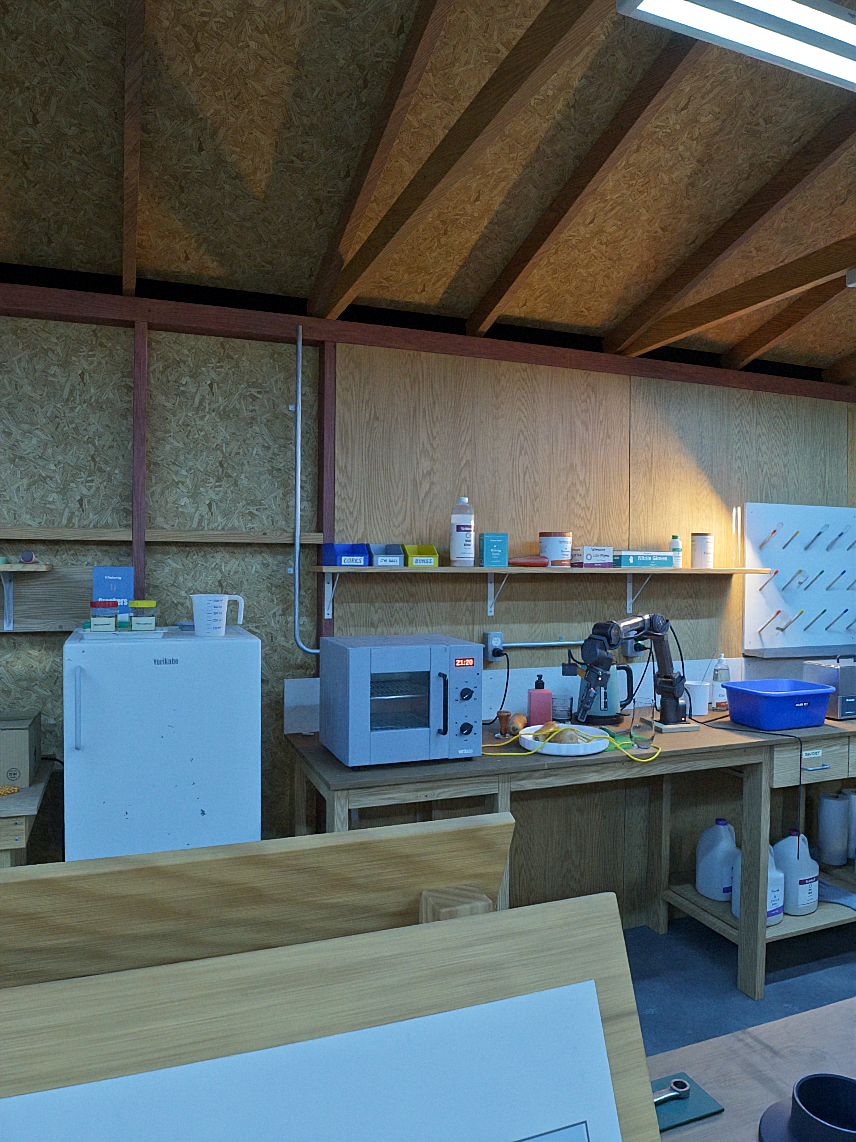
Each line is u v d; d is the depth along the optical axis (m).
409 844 0.265
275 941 0.262
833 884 3.079
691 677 3.216
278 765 2.706
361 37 1.765
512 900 2.943
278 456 2.693
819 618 3.465
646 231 2.540
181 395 2.574
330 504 2.671
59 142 1.965
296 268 2.565
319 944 0.182
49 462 2.433
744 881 2.659
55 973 0.237
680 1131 0.800
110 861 0.232
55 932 0.231
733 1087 0.870
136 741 1.950
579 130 2.097
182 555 2.583
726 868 2.913
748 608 3.316
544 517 2.970
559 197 2.323
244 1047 0.169
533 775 2.275
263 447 2.674
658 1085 0.870
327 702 2.341
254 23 1.704
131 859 0.234
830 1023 0.993
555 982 0.197
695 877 3.162
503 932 0.198
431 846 0.269
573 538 3.017
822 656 3.481
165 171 2.100
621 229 2.520
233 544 2.642
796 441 3.424
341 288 2.454
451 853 0.273
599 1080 0.192
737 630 3.316
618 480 3.088
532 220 2.441
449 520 2.830
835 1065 0.906
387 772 2.141
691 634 3.228
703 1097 0.848
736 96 2.022
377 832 0.262
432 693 2.203
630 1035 0.199
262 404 2.671
